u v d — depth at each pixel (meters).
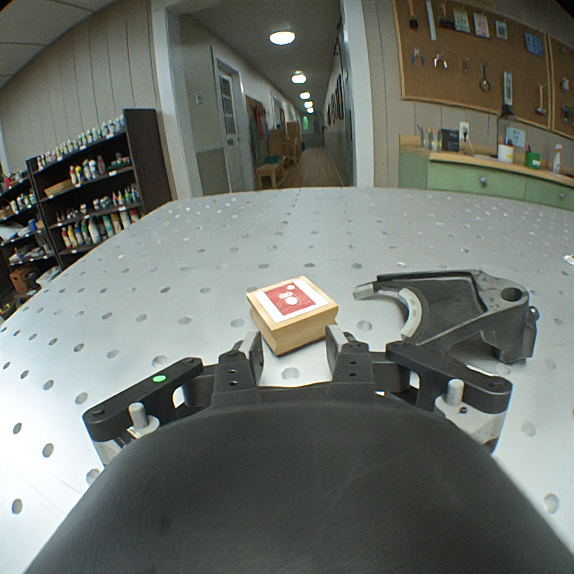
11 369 0.185
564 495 0.064
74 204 1.911
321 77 5.117
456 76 1.121
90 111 1.476
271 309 0.189
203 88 2.102
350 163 2.552
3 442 0.115
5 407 0.144
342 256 0.313
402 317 0.211
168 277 0.312
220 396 0.065
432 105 1.293
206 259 0.343
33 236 2.149
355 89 1.315
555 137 1.129
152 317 0.244
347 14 1.022
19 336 0.233
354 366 0.082
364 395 0.060
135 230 0.522
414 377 0.160
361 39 1.114
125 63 1.272
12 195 1.877
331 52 3.215
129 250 0.418
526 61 0.875
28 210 1.972
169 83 1.368
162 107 1.468
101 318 0.251
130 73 1.325
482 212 0.446
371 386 0.063
